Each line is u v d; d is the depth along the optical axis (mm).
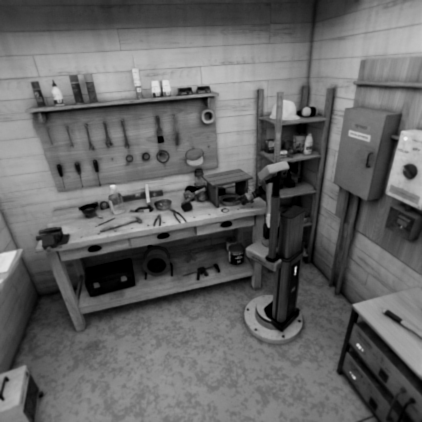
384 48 1750
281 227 1825
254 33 2253
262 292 2668
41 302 2710
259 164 2733
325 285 2700
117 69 2117
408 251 1808
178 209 2334
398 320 1521
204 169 2634
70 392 1930
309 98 2569
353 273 2391
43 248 1933
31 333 2390
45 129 2148
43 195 2379
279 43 2335
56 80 2048
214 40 2201
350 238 2279
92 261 2775
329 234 2629
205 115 2418
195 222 2158
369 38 1843
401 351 1387
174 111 2337
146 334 2317
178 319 2438
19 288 2432
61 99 2020
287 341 2172
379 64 1780
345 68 2085
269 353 2103
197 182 2697
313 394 1829
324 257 2771
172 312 2512
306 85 2555
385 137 1734
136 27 2033
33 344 2291
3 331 2095
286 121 2261
